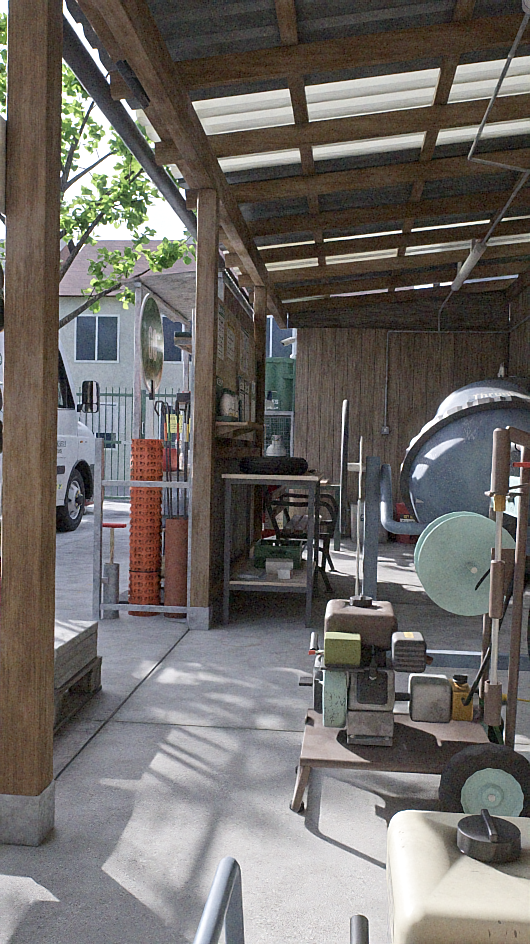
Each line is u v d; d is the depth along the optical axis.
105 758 2.492
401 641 2.078
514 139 4.825
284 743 2.653
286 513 6.507
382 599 5.291
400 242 6.499
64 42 3.110
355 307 8.971
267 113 4.163
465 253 7.233
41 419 1.907
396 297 8.878
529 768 1.956
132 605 4.442
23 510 1.917
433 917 0.727
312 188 4.968
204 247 4.216
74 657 2.912
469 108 4.088
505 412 2.617
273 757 2.530
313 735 2.253
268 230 5.800
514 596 2.013
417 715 2.216
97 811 2.129
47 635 1.969
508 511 2.133
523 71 3.917
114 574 4.507
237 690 3.224
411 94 4.091
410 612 4.880
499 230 6.422
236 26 3.277
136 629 4.262
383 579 6.124
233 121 4.191
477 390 2.865
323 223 5.761
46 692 1.972
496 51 3.689
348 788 2.310
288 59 3.377
